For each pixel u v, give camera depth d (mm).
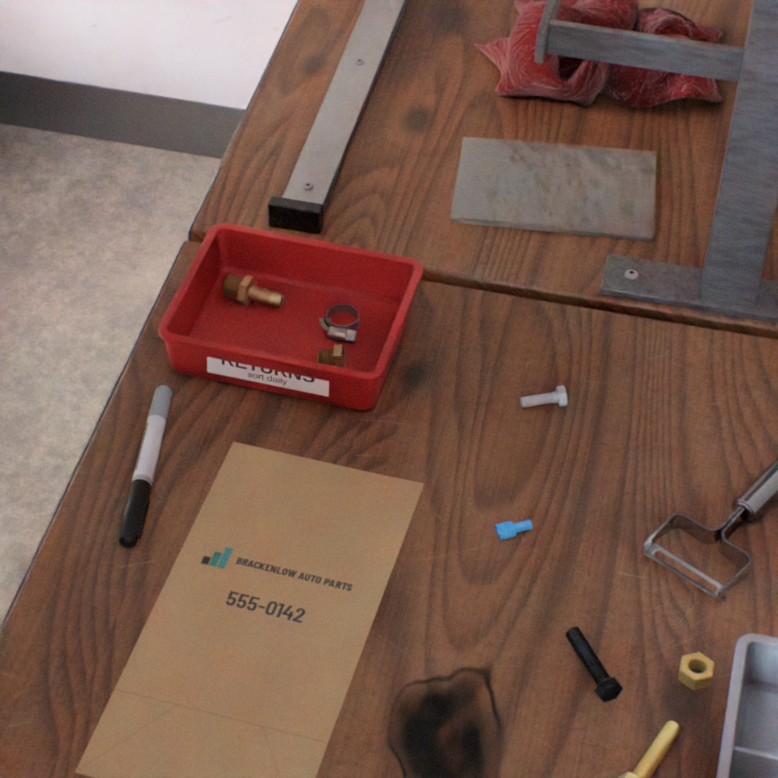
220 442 1279
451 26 1634
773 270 1416
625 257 1414
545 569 1206
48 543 1212
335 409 1303
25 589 1185
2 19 2861
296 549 1211
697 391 1323
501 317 1373
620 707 1132
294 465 1264
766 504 1234
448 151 1510
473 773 1097
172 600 1179
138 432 1283
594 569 1207
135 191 2885
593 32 1263
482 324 1367
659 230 1446
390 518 1232
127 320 2681
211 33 2792
